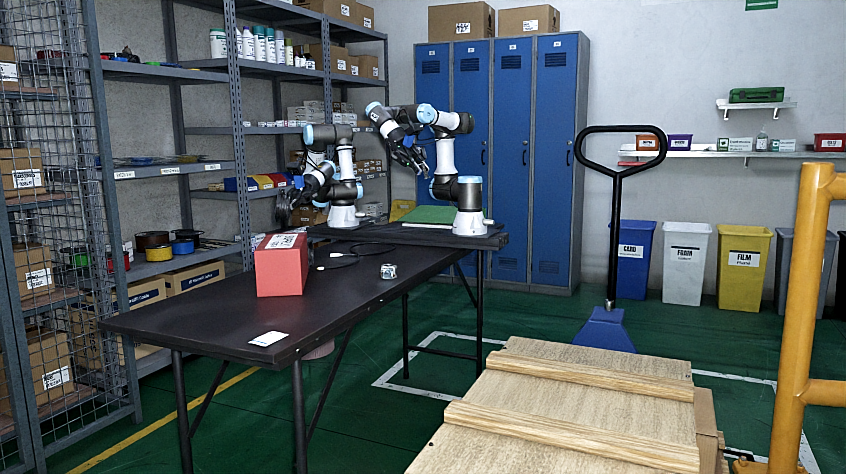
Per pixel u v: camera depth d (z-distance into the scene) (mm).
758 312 3555
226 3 2900
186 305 1369
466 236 1963
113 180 2108
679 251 3658
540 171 3836
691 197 3887
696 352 2938
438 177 2059
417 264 1758
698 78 3742
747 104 3430
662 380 1380
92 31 1995
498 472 1067
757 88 3410
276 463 1999
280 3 3293
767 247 3447
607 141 4048
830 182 1574
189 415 2344
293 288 1438
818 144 3376
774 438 1771
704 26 3675
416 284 1724
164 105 3122
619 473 1060
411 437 2158
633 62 3886
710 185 3825
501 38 3785
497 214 4017
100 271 2352
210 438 2167
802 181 1617
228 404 2435
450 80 3984
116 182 2883
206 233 3469
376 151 4836
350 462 2000
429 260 1810
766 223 3729
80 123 2230
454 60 3946
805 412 2312
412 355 2939
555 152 3772
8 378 1829
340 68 4008
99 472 1958
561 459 1107
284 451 2073
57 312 2646
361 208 4999
